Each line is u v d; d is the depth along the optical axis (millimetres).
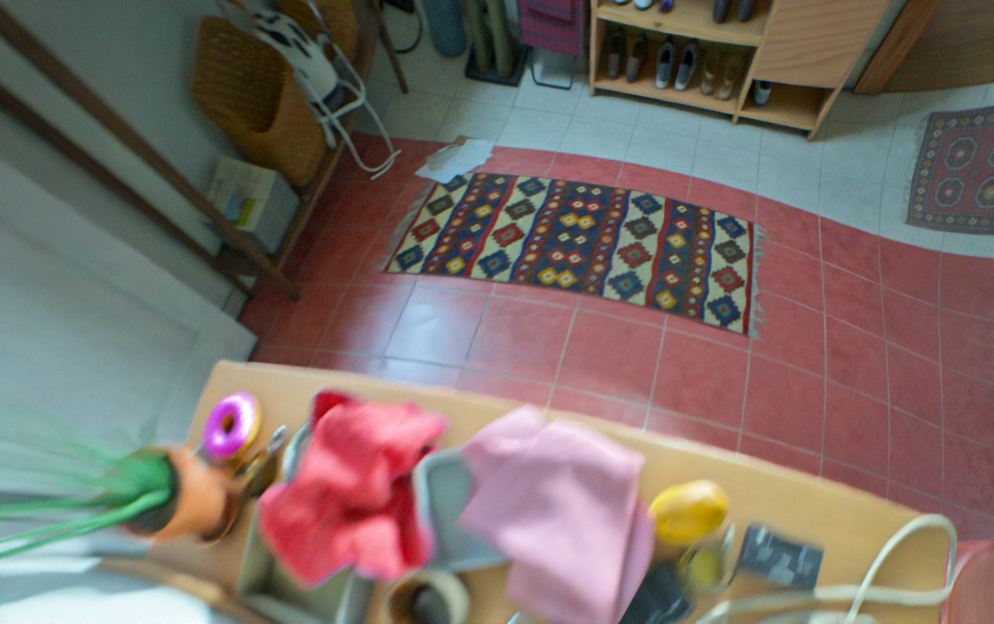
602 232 1500
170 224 1153
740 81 1599
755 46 1493
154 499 372
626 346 1431
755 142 1617
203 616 418
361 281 1481
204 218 1199
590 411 1397
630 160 1583
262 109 1331
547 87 1663
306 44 1288
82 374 966
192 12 1245
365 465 435
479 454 490
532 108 1641
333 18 1354
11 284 885
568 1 1424
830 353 1441
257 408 543
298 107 1247
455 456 505
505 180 1552
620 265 1477
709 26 1399
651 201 1529
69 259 933
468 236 1500
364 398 542
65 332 936
